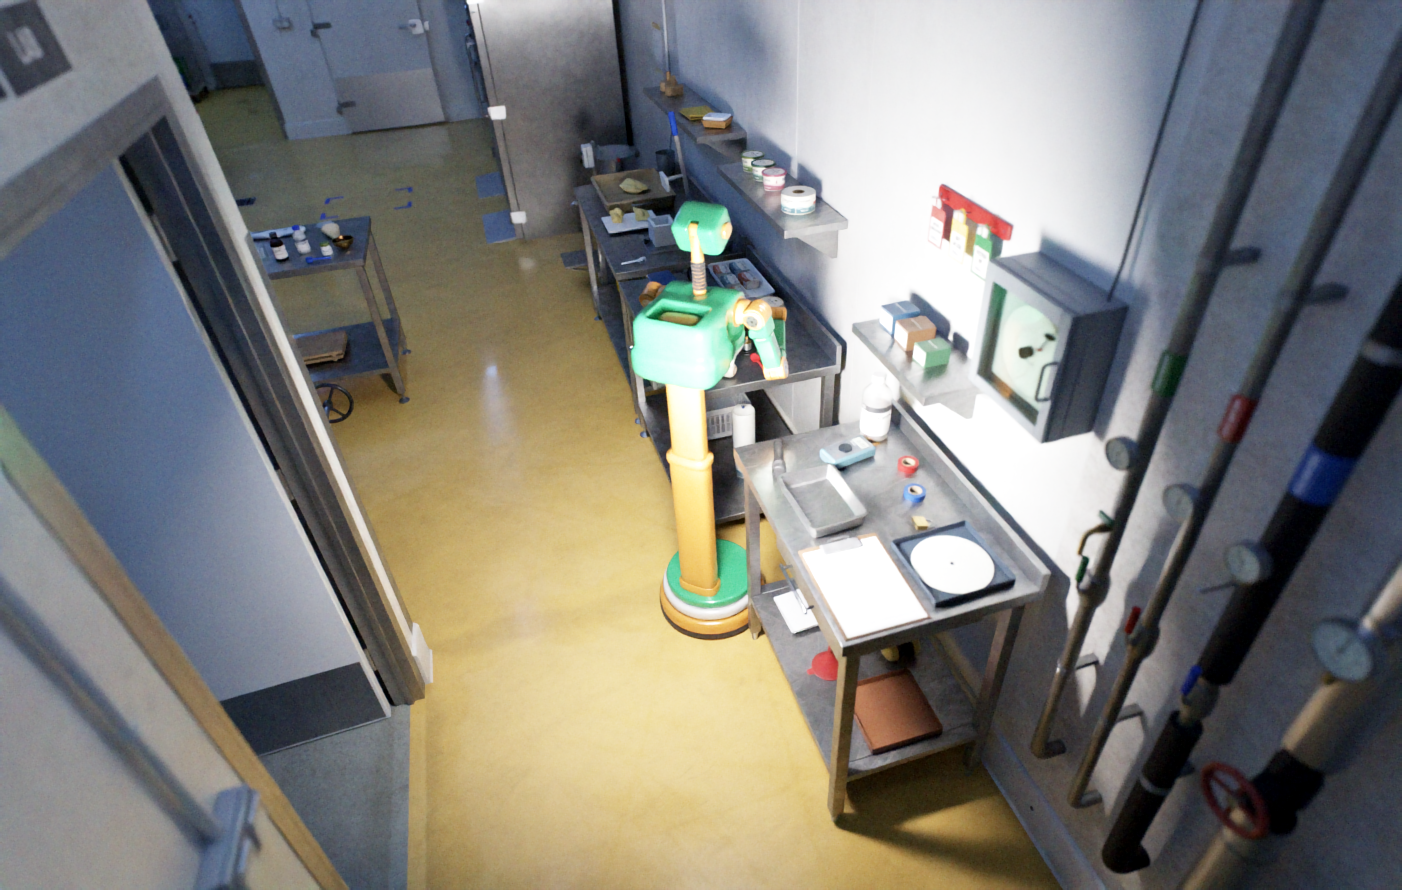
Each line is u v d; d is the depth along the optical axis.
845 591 1.980
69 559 1.014
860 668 2.561
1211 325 1.388
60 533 1.003
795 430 3.796
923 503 2.241
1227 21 1.245
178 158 1.690
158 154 1.666
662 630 3.057
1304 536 1.196
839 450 2.399
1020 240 1.849
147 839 1.054
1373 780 1.286
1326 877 1.414
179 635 2.306
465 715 2.787
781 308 2.592
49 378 1.809
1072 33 1.557
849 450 2.389
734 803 2.480
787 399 3.828
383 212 7.077
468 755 2.659
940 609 1.925
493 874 2.339
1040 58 1.657
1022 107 1.743
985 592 1.962
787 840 2.379
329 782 2.604
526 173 6.072
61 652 0.929
